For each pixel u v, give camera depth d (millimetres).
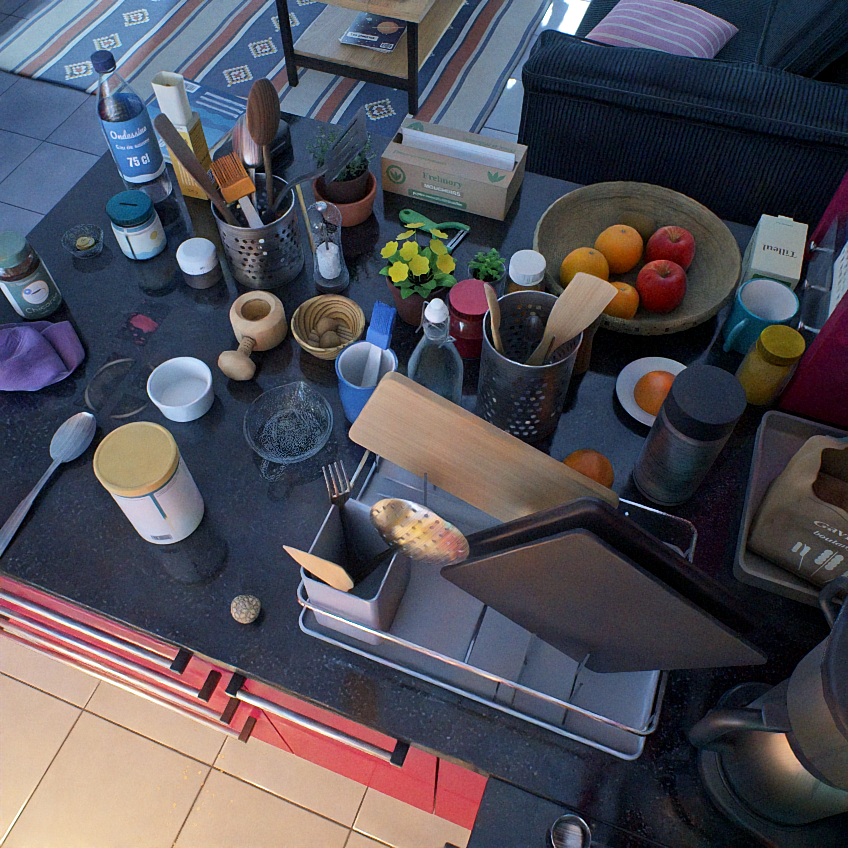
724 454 1078
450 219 1342
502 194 1293
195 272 1219
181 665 977
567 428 1103
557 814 831
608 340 1192
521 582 778
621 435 1096
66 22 3338
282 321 1159
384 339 1036
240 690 961
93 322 1215
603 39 2314
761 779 752
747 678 909
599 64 2061
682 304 1220
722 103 1966
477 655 921
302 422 1110
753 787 775
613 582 701
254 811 1651
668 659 794
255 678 922
